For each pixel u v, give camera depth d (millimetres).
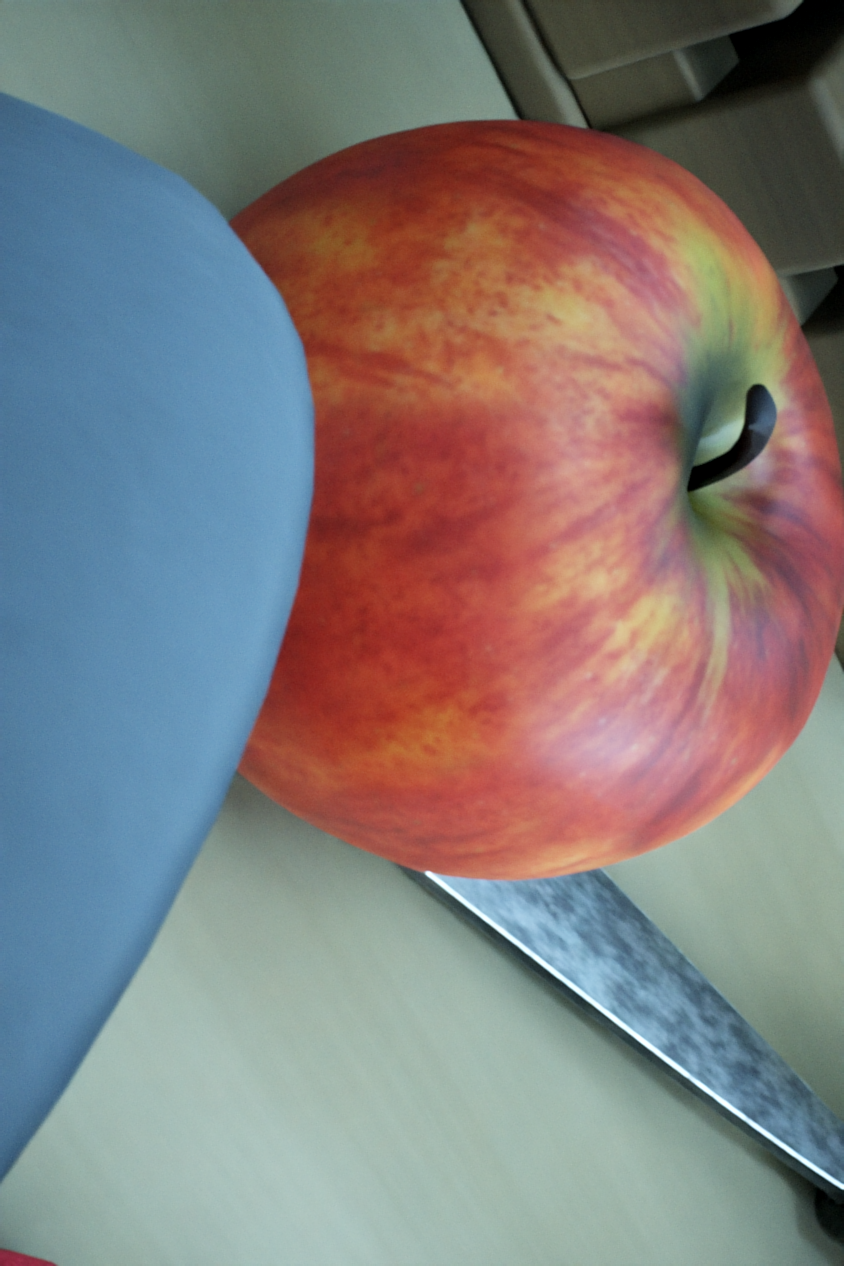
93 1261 209
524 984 260
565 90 270
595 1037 269
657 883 281
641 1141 273
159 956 219
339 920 238
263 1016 229
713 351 192
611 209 189
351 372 185
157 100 230
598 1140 267
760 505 205
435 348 183
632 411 184
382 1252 238
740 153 261
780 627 198
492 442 182
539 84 270
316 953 235
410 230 188
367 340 185
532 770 191
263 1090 228
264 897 231
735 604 194
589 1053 267
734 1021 275
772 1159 294
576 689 186
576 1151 264
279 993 231
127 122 227
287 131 244
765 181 262
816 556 206
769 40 271
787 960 301
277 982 231
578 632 185
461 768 191
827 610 206
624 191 191
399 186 192
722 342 193
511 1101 256
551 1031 263
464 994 252
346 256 189
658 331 186
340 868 239
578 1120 265
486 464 182
